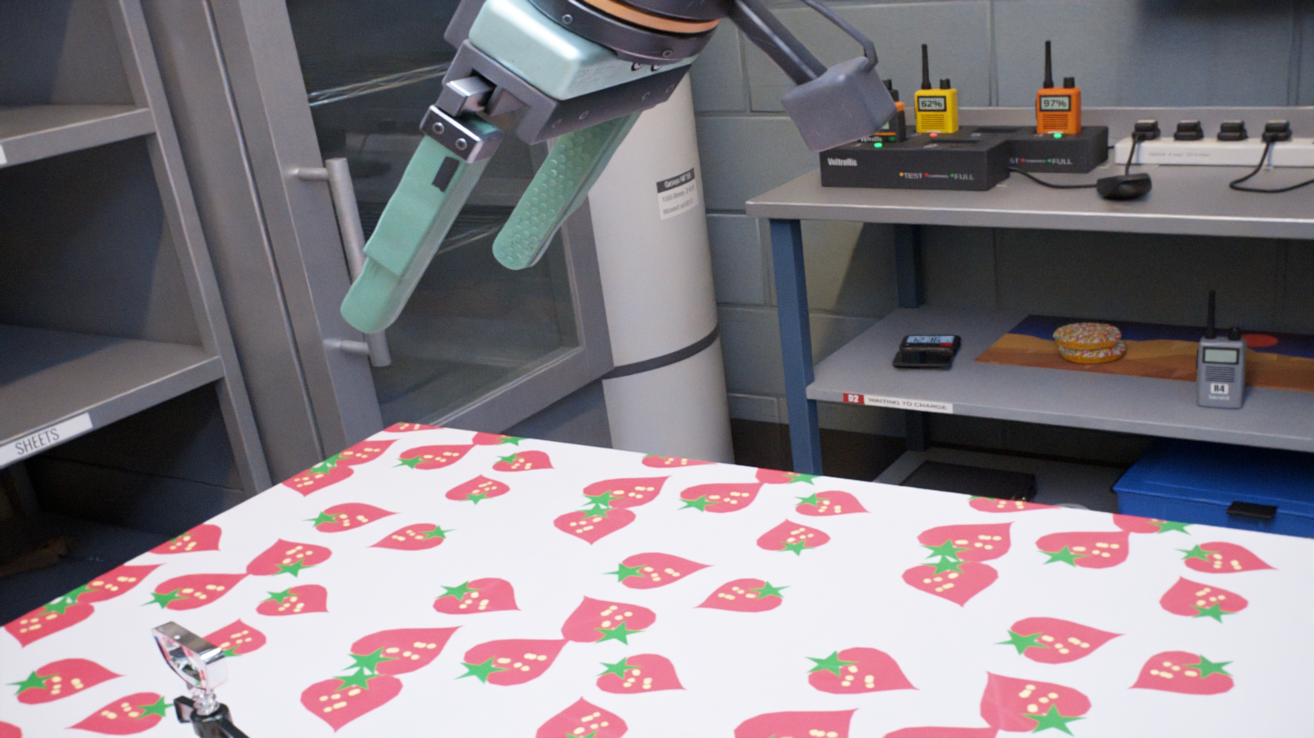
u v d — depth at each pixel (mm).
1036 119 2401
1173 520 2151
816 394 2279
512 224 574
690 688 895
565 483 1221
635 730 857
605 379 2437
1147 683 856
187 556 1148
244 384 1733
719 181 2791
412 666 952
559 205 559
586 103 461
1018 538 1050
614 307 2392
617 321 2403
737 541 1086
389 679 938
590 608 1006
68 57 1654
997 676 877
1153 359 2253
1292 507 2059
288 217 1594
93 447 1969
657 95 503
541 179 557
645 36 440
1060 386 2187
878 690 874
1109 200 1957
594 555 1085
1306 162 2033
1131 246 2450
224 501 1876
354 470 1292
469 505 1195
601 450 1285
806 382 2282
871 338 2486
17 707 947
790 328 2246
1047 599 961
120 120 1541
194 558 1144
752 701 875
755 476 1199
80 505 2047
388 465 1296
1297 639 887
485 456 1296
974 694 861
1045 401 2134
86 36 1624
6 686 975
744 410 3002
